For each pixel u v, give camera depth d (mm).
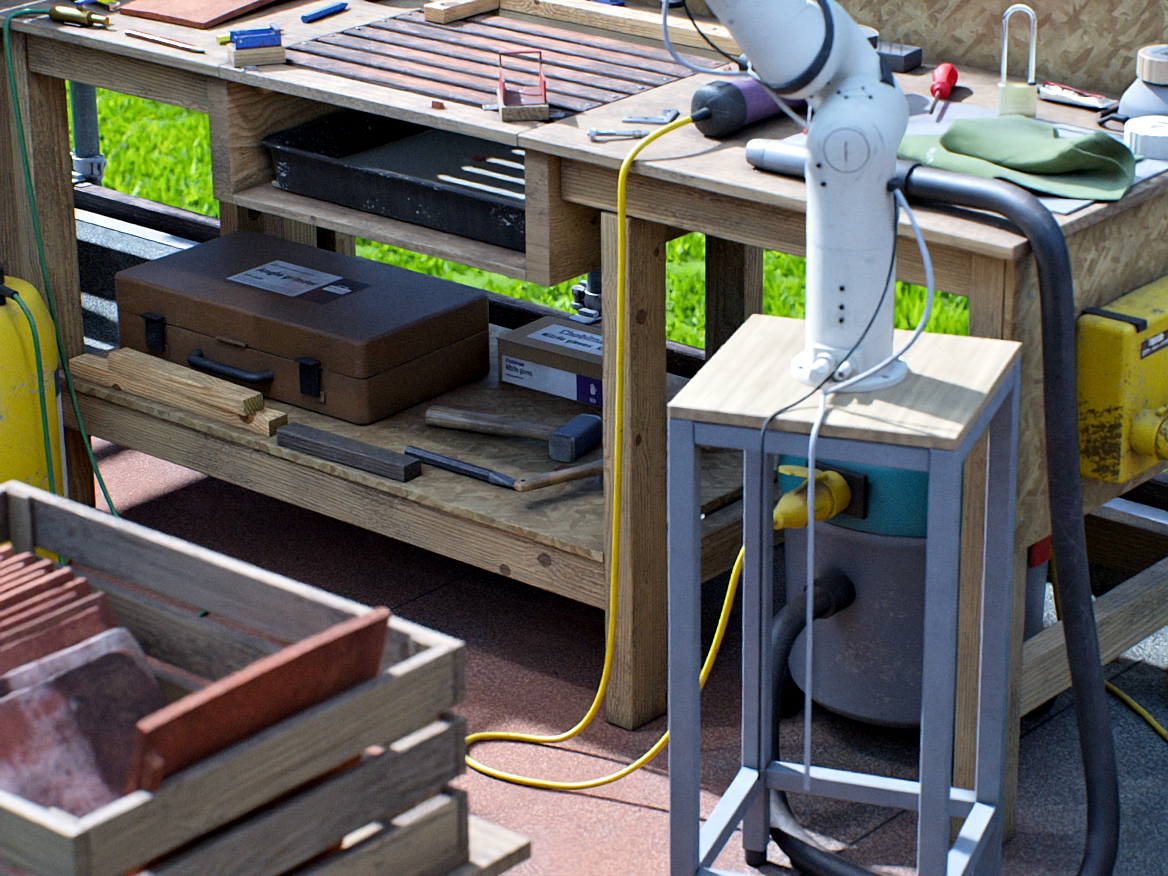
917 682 4137
